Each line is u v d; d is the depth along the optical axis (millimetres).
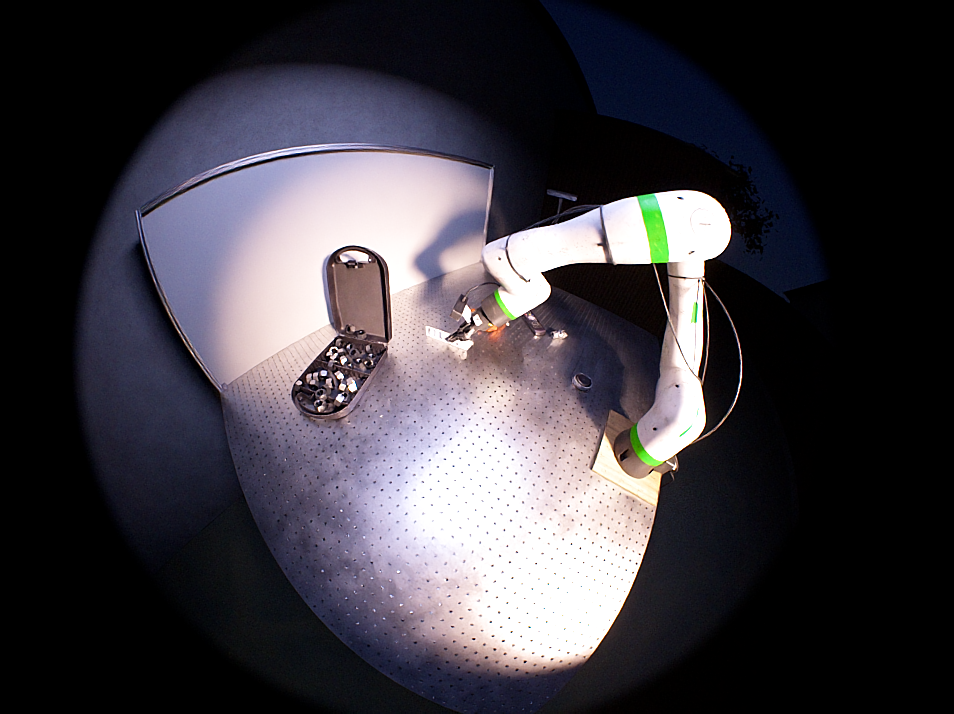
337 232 666
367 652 127
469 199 1092
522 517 372
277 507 319
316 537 297
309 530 304
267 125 275
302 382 552
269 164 336
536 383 660
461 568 293
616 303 2393
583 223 304
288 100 253
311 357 683
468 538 340
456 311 614
